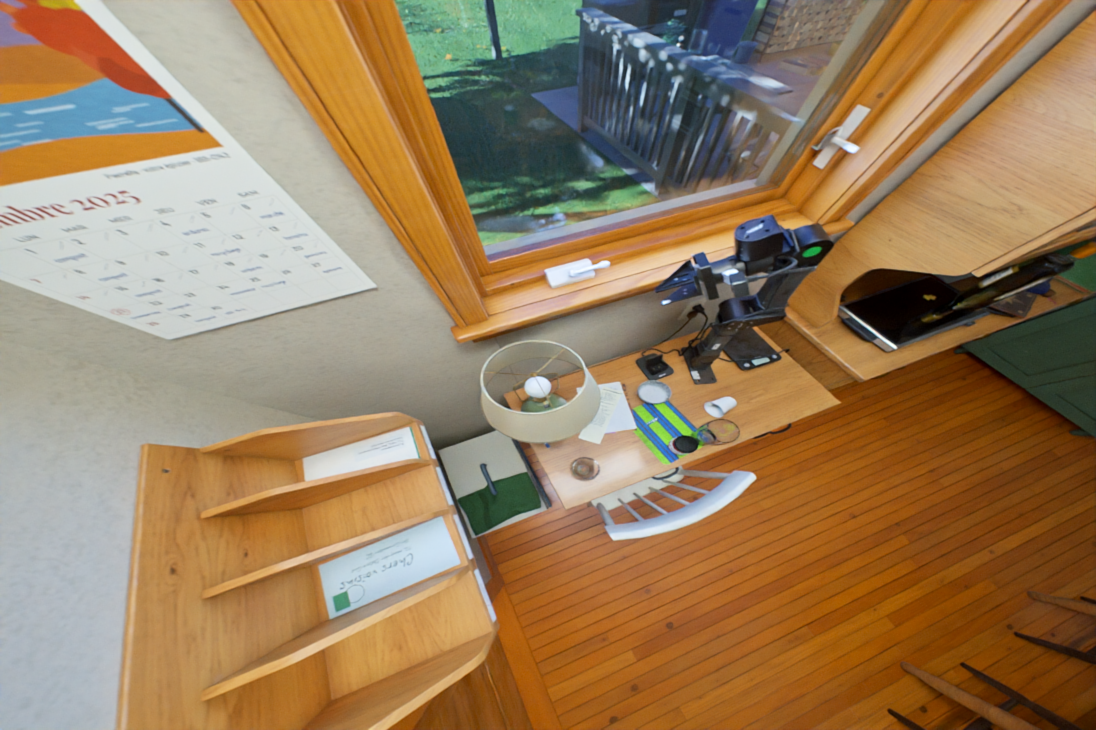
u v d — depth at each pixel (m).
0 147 0.234
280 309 0.455
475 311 0.606
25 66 0.207
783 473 1.636
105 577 0.343
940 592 1.379
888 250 0.797
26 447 0.340
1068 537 1.471
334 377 0.671
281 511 0.574
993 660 1.268
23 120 0.226
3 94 0.214
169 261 0.345
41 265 0.309
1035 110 0.531
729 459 1.676
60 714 0.278
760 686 1.245
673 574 1.431
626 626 1.344
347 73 0.254
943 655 1.279
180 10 0.210
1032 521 1.506
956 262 0.702
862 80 0.560
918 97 0.539
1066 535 1.475
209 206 0.312
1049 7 0.425
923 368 1.918
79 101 0.227
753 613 1.357
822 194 0.733
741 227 0.539
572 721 1.208
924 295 1.074
